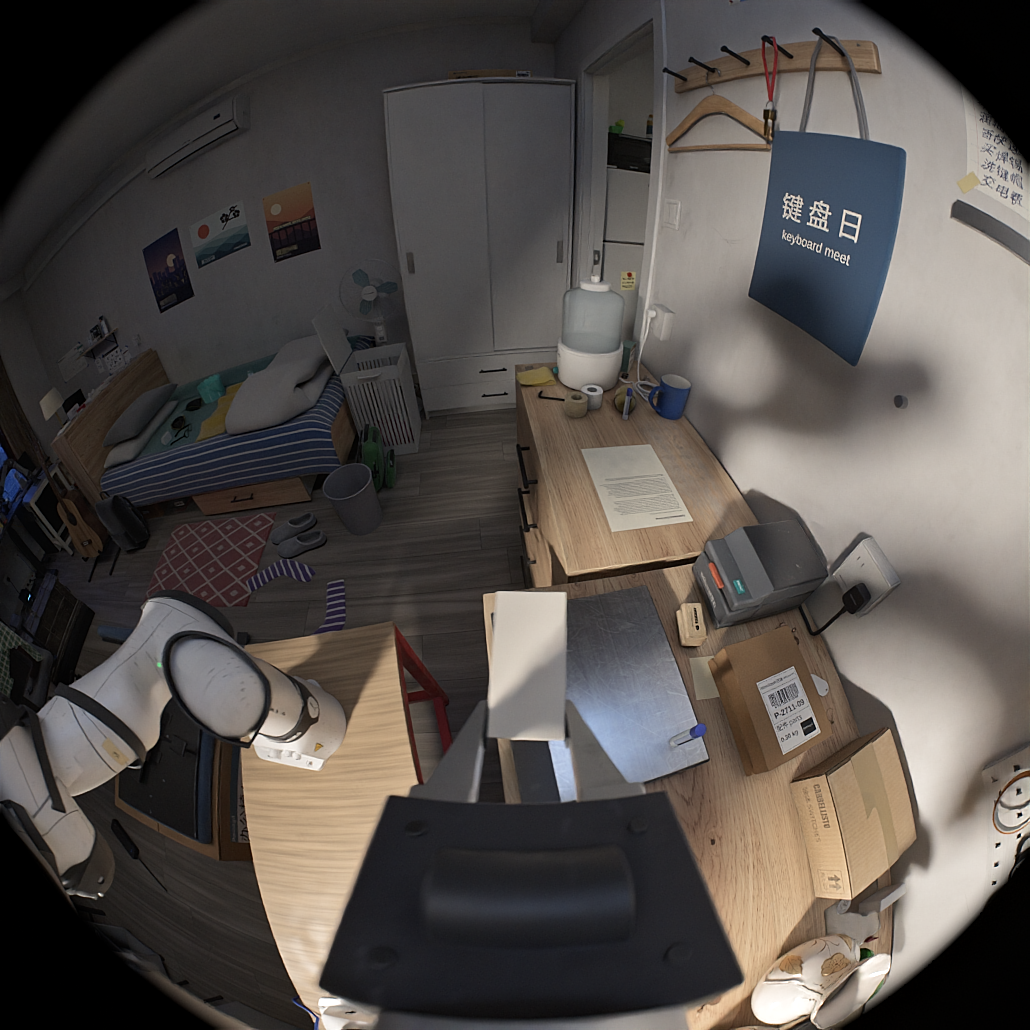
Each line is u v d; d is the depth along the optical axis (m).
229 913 0.428
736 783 0.359
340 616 1.379
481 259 1.650
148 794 0.456
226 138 0.932
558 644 0.175
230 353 2.128
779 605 0.498
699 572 0.569
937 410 0.257
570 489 0.737
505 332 2.001
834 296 0.342
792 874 0.240
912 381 0.288
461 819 0.087
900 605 0.338
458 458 2.052
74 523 1.178
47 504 1.337
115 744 0.154
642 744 0.386
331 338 1.607
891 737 0.279
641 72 1.107
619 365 0.962
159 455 1.452
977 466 0.205
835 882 0.179
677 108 0.517
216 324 1.926
